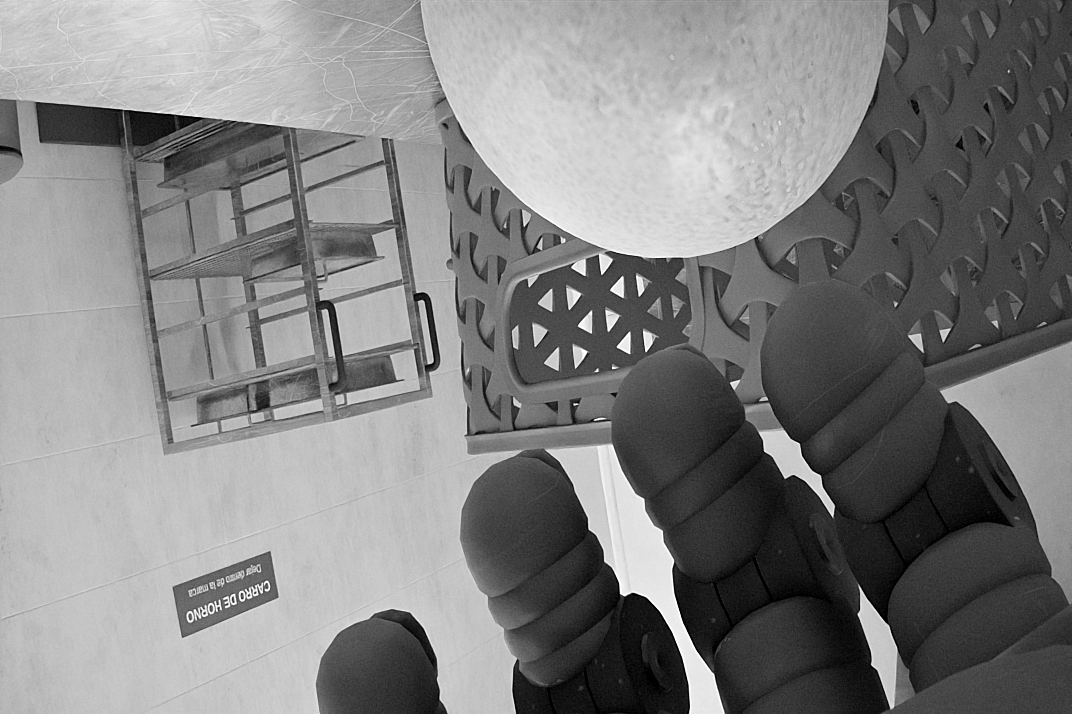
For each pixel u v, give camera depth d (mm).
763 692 97
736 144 140
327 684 98
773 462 107
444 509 4043
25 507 2426
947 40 284
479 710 4043
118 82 281
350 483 3572
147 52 264
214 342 3100
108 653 2579
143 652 2682
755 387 264
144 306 2732
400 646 99
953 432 89
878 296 252
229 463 3084
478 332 381
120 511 2693
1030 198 299
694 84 135
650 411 104
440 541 3988
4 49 233
